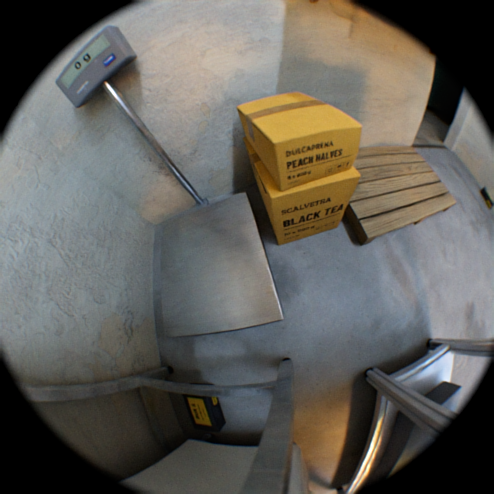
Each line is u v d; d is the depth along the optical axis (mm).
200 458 160
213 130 452
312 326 445
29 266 133
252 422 339
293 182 310
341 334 405
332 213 435
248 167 643
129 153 414
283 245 579
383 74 193
